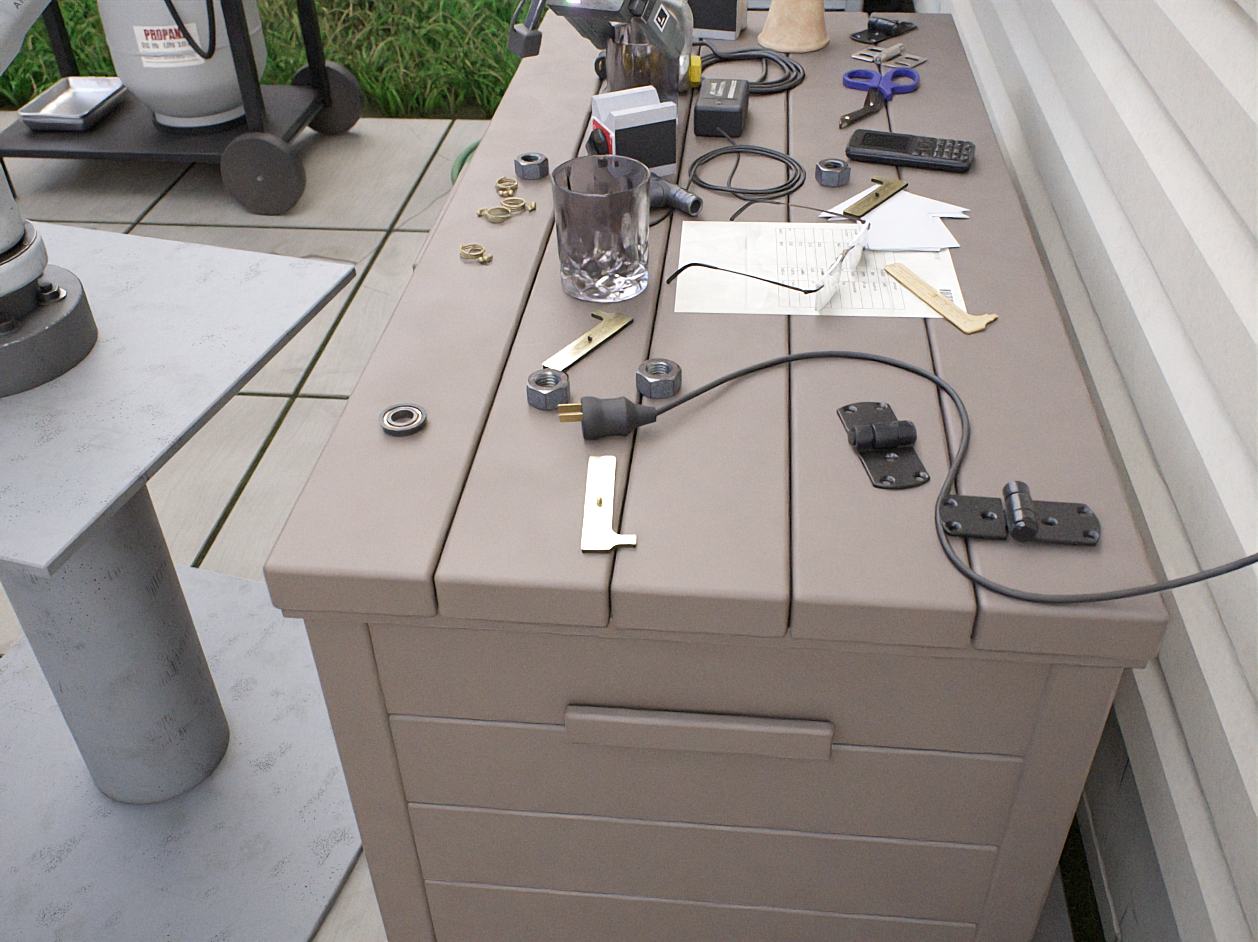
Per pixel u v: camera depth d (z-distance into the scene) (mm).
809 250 1059
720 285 1012
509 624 754
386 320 2127
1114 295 1143
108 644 1150
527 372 911
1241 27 895
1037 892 881
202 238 2402
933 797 832
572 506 782
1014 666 746
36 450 910
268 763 1330
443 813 902
